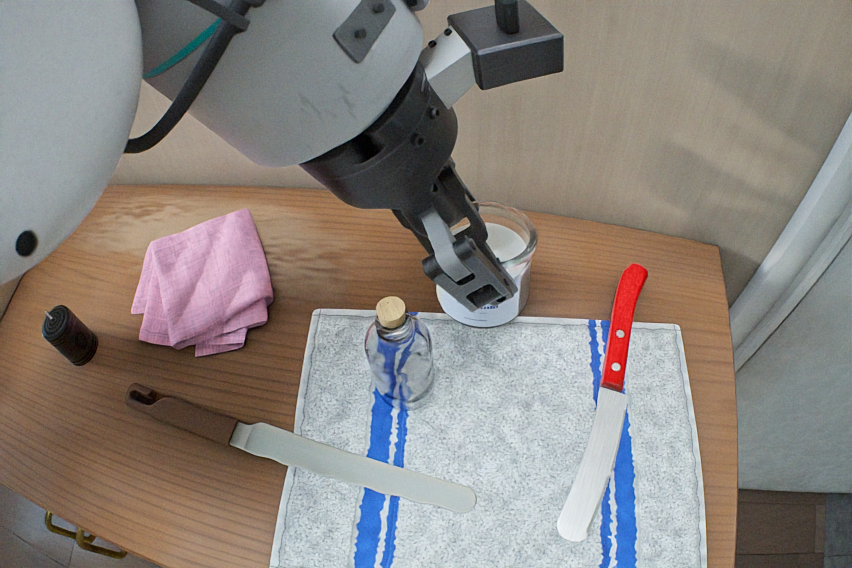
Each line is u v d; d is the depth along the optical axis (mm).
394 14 166
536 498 322
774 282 419
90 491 333
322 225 446
